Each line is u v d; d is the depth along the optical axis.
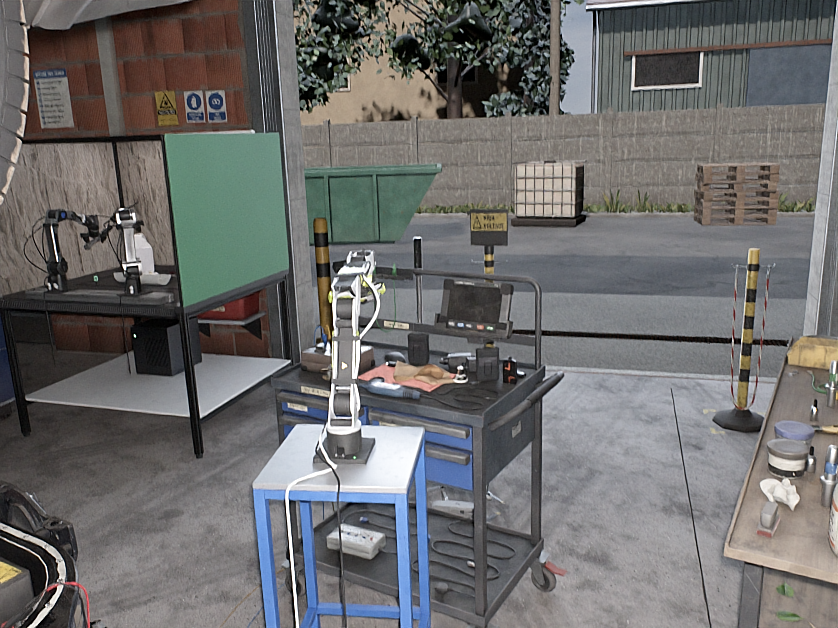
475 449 2.094
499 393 2.228
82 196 4.609
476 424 2.064
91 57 5.245
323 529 2.754
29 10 0.890
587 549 2.896
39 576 1.375
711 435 3.933
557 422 4.181
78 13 0.926
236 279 4.078
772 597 1.968
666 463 3.621
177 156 3.530
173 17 4.995
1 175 0.797
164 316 3.652
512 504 3.269
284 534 3.082
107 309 3.761
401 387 2.245
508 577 2.416
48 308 3.883
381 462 1.880
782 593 1.982
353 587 2.701
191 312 3.720
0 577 1.341
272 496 1.792
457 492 3.396
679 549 2.875
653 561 2.801
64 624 1.169
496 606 2.282
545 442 3.915
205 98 5.077
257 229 4.267
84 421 4.440
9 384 4.529
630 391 4.639
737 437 3.897
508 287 2.389
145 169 4.824
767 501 1.522
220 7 4.885
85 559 2.945
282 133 4.934
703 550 2.863
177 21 4.994
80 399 4.150
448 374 2.401
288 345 4.749
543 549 2.907
